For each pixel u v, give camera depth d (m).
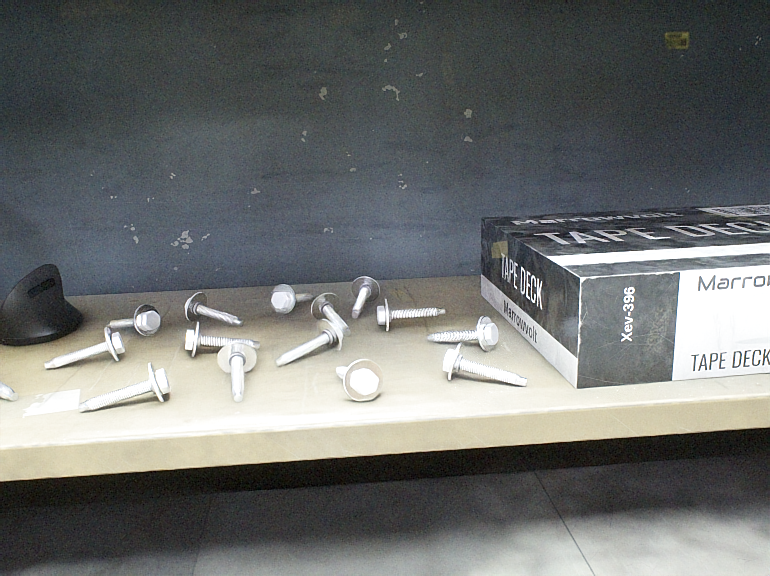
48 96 0.827
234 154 0.861
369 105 0.861
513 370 0.601
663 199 0.922
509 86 0.870
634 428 0.535
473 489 0.666
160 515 0.640
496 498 0.650
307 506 0.647
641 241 0.652
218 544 0.596
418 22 0.842
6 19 0.803
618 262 0.577
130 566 0.571
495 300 0.768
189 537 0.607
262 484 0.686
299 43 0.836
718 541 0.579
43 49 0.814
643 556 0.564
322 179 0.878
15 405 0.562
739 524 0.601
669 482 0.668
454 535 0.598
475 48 0.855
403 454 0.735
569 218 0.780
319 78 0.848
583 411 0.527
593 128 0.892
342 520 0.624
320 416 0.526
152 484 0.693
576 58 0.869
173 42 0.824
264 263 0.897
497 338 0.646
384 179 0.884
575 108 0.883
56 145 0.841
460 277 0.907
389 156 0.878
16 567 0.575
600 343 0.551
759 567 0.547
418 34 0.846
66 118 0.834
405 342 0.677
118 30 0.816
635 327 0.552
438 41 0.850
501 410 0.526
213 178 0.866
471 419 0.521
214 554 0.583
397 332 0.706
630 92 0.884
